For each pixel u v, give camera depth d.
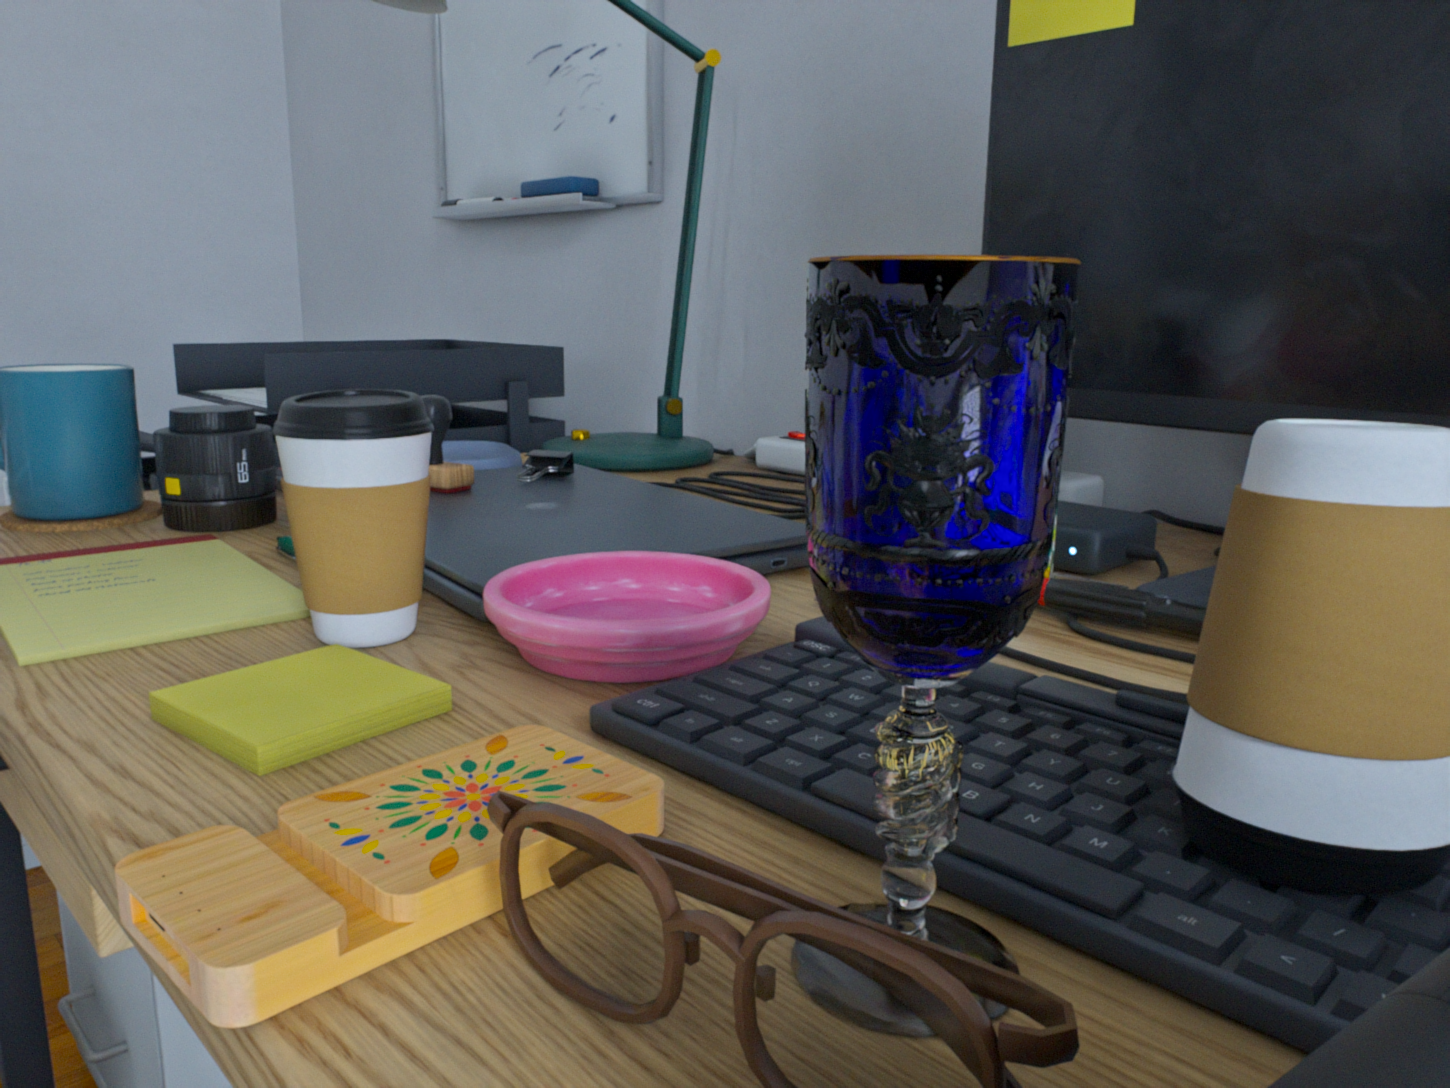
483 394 1.153
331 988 0.243
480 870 0.268
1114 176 0.599
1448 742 0.246
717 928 0.208
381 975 0.248
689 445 1.012
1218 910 0.254
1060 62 0.612
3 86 1.539
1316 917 0.249
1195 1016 0.238
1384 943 0.242
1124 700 0.364
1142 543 0.641
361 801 0.302
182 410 0.704
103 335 1.676
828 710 0.370
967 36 0.873
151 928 0.258
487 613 0.452
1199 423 0.584
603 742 0.380
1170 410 0.595
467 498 0.716
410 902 0.256
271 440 0.729
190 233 1.737
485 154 1.377
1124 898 0.255
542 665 0.446
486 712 0.406
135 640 0.475
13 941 0.790
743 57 1.051
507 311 1.411
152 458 1.052
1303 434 0.251
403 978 0.247
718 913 0.275
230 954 0.231
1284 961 0.232
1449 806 0.249
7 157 1.556
